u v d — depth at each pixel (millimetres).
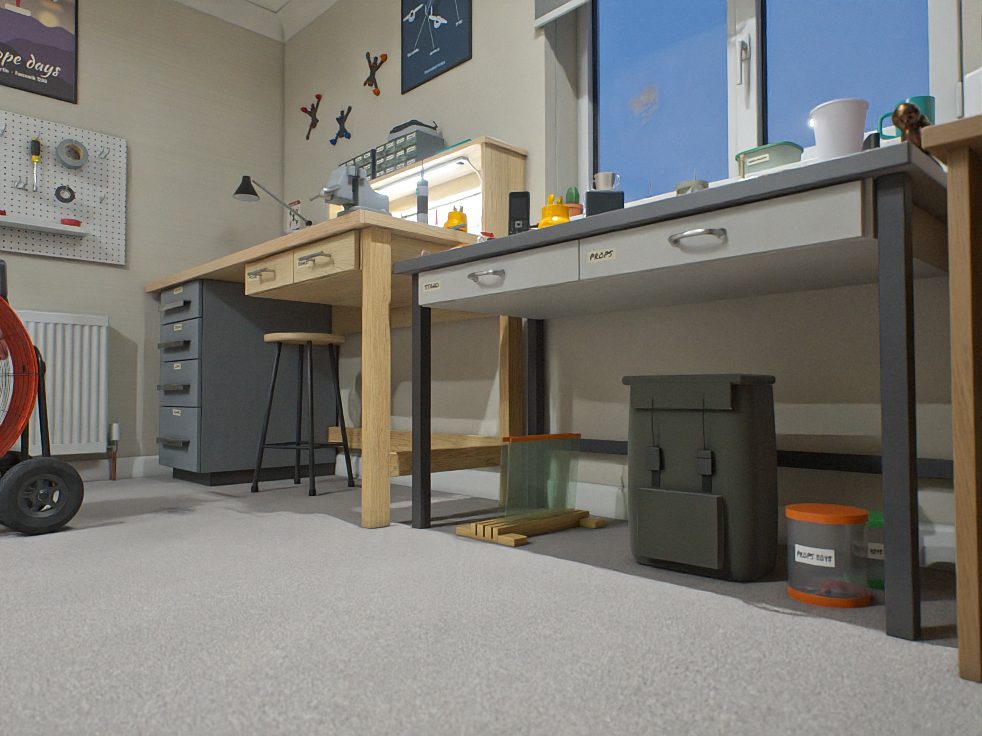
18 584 1387
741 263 1318
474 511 2234
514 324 2367
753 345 1814
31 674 940
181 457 2931
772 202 1207
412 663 972
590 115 2462
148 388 3236
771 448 1445
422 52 2859
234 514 2189
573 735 767
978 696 867
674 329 1984
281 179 3730
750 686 895
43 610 1219
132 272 3200
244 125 3593
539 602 1256
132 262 3201
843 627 1121
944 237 1415
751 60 1993
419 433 1948
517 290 1665
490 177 2303
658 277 1474
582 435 2219
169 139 3329
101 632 1104
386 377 1991
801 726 788
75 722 802
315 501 2452
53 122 2976
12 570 1498
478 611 1204
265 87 3679
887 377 1089
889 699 858
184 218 3369
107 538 1829
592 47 2479
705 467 1406
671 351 1990
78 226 2964
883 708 833
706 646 1037
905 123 1275
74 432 2938
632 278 1486
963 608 919
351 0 3273
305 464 3150
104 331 3023
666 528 1450
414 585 1369
